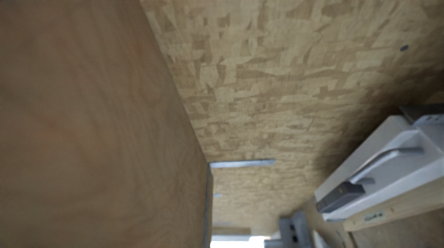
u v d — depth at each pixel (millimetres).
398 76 234
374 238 365
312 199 674
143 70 164
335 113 294
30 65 73
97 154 103
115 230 113
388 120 216
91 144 100
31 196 69
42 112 76
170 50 209
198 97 269
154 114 179
